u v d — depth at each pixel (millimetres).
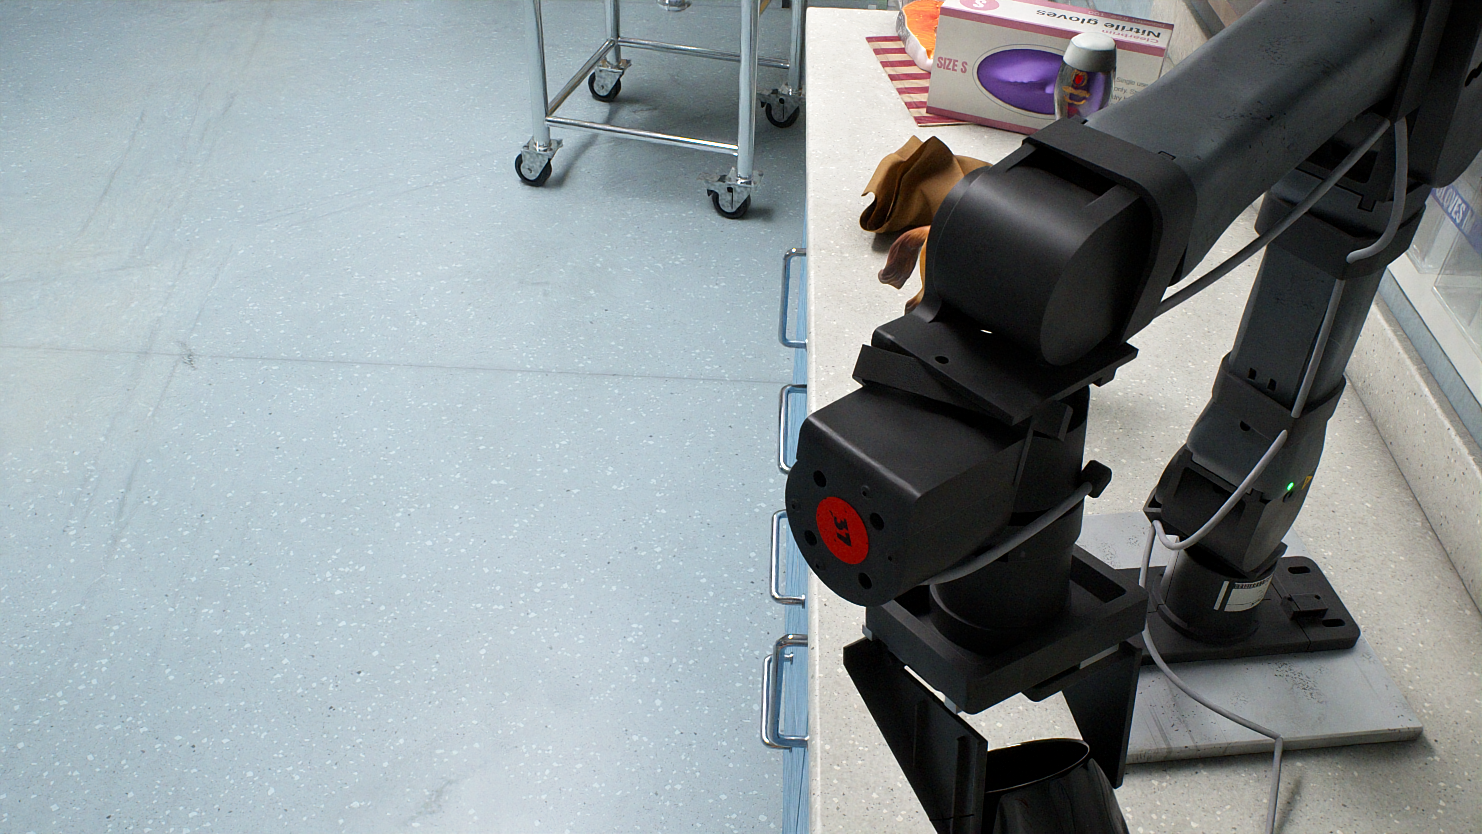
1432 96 535
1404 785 751
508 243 2904
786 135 3373
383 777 1781
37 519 2160
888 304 1136
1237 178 456
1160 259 438
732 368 2556
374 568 2094
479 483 2265
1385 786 750
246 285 2737
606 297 2743
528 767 1801
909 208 1207
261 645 1960
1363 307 642
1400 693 789
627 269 2833
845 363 1064
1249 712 774
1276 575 852
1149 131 451
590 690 1911
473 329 2635
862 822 721
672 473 2302
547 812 1745
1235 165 450
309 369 2511
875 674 556
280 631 1983
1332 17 488
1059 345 442
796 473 457
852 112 1441
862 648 554
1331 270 606
